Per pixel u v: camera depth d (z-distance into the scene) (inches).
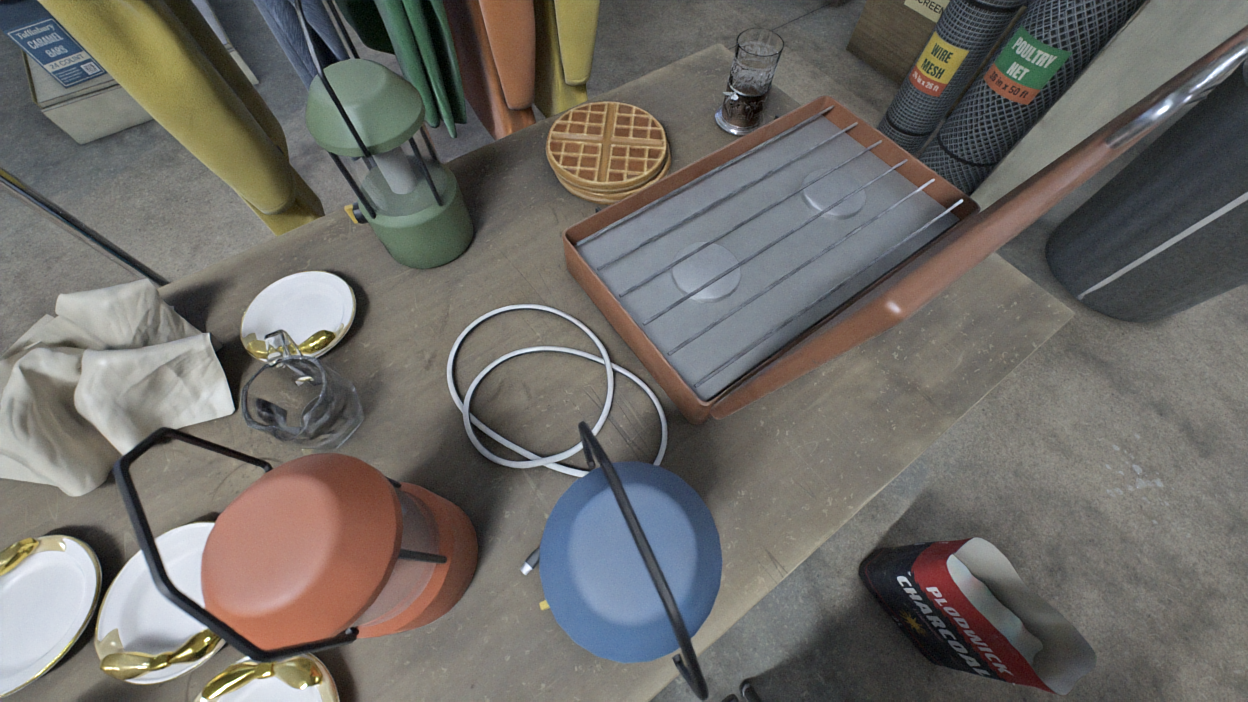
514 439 20.31
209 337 19.41
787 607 44.43
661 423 20.50
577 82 33.74
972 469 50.75
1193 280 51.60
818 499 19.40
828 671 42.18
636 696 16.26
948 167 66.78
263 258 24.44
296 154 70.57
